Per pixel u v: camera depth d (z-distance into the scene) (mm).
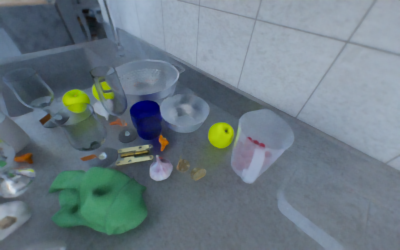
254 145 429
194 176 391
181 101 569
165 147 475
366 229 350
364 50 294
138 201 309
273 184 411
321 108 390
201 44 560
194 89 681
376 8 263
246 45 447
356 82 323
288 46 377
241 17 421
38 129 497
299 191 402
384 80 294
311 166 456
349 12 285
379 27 270
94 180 333
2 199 353
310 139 427
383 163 354
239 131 538
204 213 355
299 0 325
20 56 835
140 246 308
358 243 330
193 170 425
